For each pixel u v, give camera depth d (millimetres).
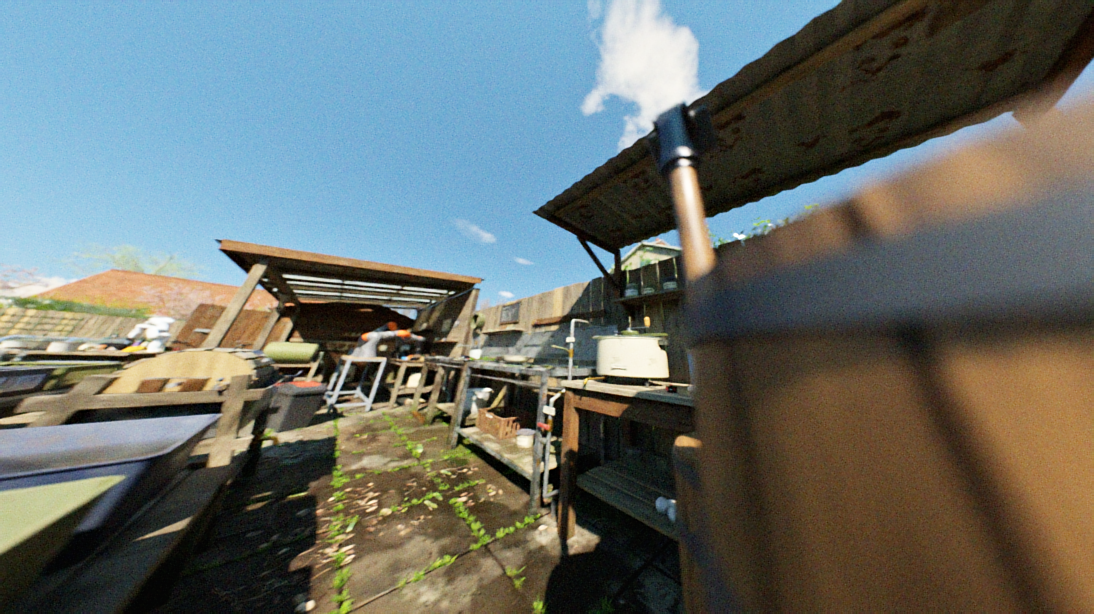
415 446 1886
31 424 721
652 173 1217
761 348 96
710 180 1252
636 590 774
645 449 1412
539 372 1376
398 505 1153
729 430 108
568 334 2183
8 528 354
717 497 114
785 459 80
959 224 55
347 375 5395
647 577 822
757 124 953
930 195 62
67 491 387
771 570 80
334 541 919
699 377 145
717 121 914
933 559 50
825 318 73
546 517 1112
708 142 387
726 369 114
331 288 4408
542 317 2571
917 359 59
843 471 66
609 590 770
